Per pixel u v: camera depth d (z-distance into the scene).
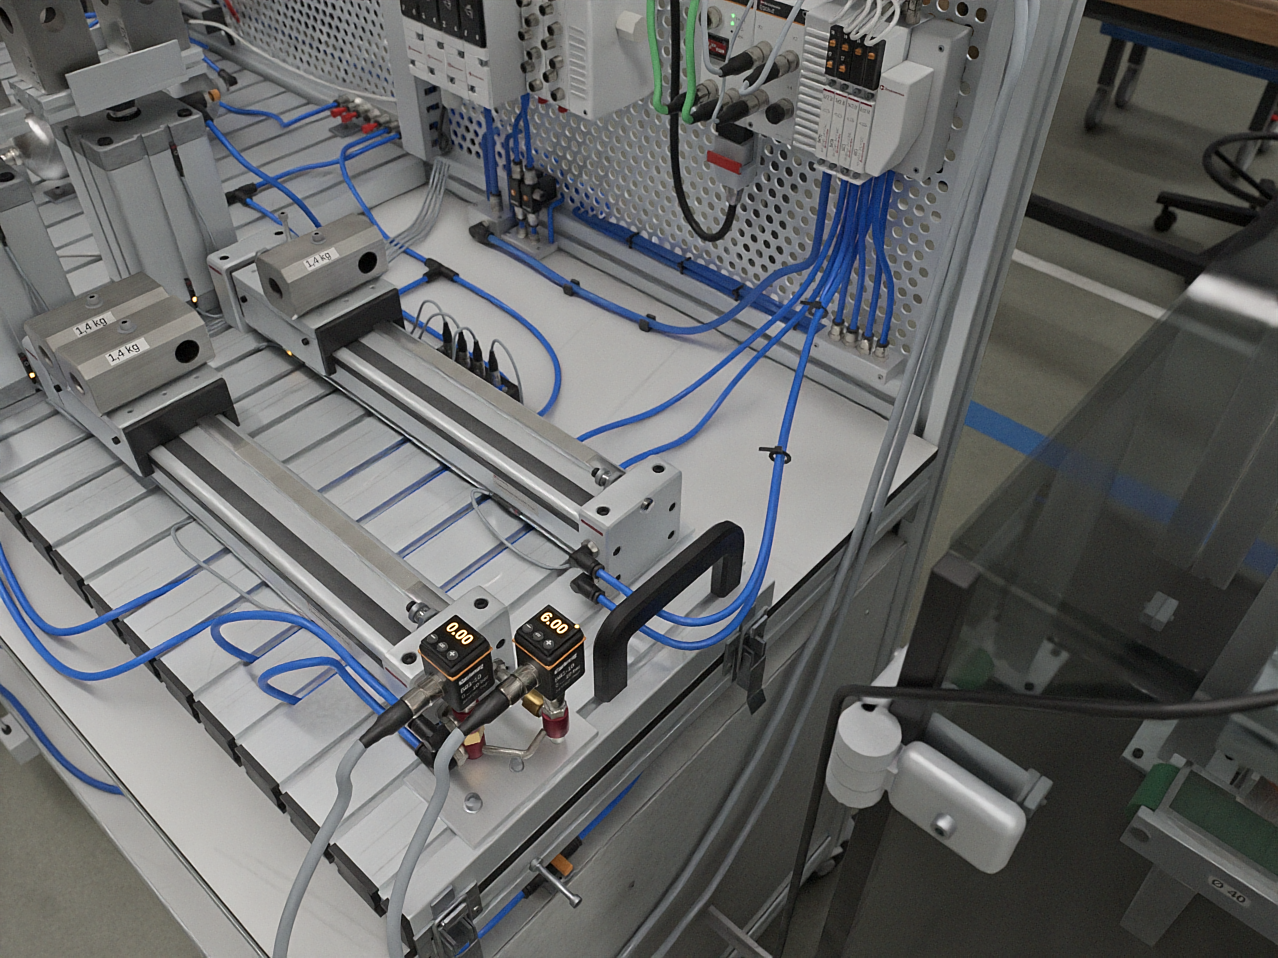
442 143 1.225
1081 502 2.174
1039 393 2.427
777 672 0.920
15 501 0.841
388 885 0.629
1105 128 3.397
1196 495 2.191
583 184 1.130
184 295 0.986
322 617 0.714
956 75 0.756
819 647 0.975
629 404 0.984
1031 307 2.674
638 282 1.111
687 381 1.009
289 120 1.266
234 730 0.692
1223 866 0.813
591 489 0.783
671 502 0.776
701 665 0.758
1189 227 2.961
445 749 0.583
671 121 0.937
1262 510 1.126
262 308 0.926
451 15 0.914
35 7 0.801
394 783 0.676
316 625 0.665
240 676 0.723
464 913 0.623
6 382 0.898
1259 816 0.842
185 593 0.775
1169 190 3.111
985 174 0.710
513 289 1.118
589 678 0.724
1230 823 0.838
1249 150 3.084
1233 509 1.148
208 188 0.953
